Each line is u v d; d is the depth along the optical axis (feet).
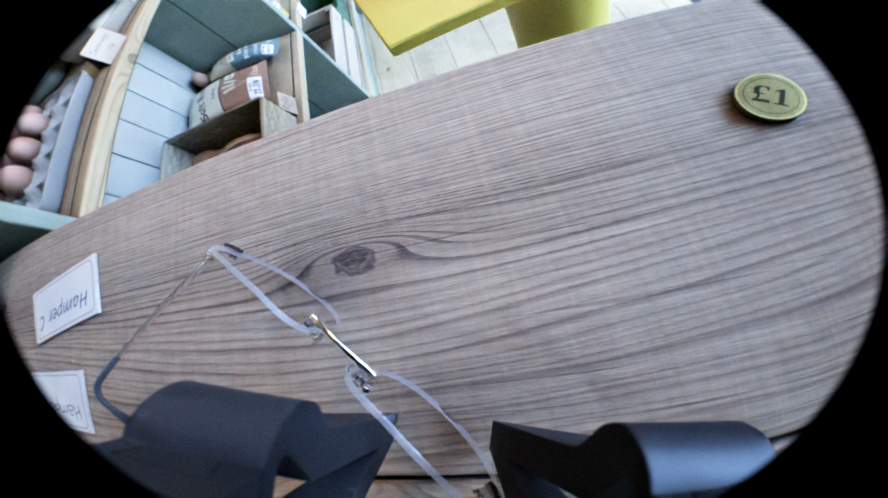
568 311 0.368
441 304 0.413
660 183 0.371
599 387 0.338
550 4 1.288
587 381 0.344
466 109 0.475
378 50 4.706
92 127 1.133
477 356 0.385
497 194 0.428
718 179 0.353
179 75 2.838
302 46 2.789
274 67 2.738
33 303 0.742
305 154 0.547
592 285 0.367
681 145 0.374
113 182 2.089
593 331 0.355
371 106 0.530
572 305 0.368
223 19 2.545
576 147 0.412
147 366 0.544
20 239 0.908
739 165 0.349
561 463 0.194
